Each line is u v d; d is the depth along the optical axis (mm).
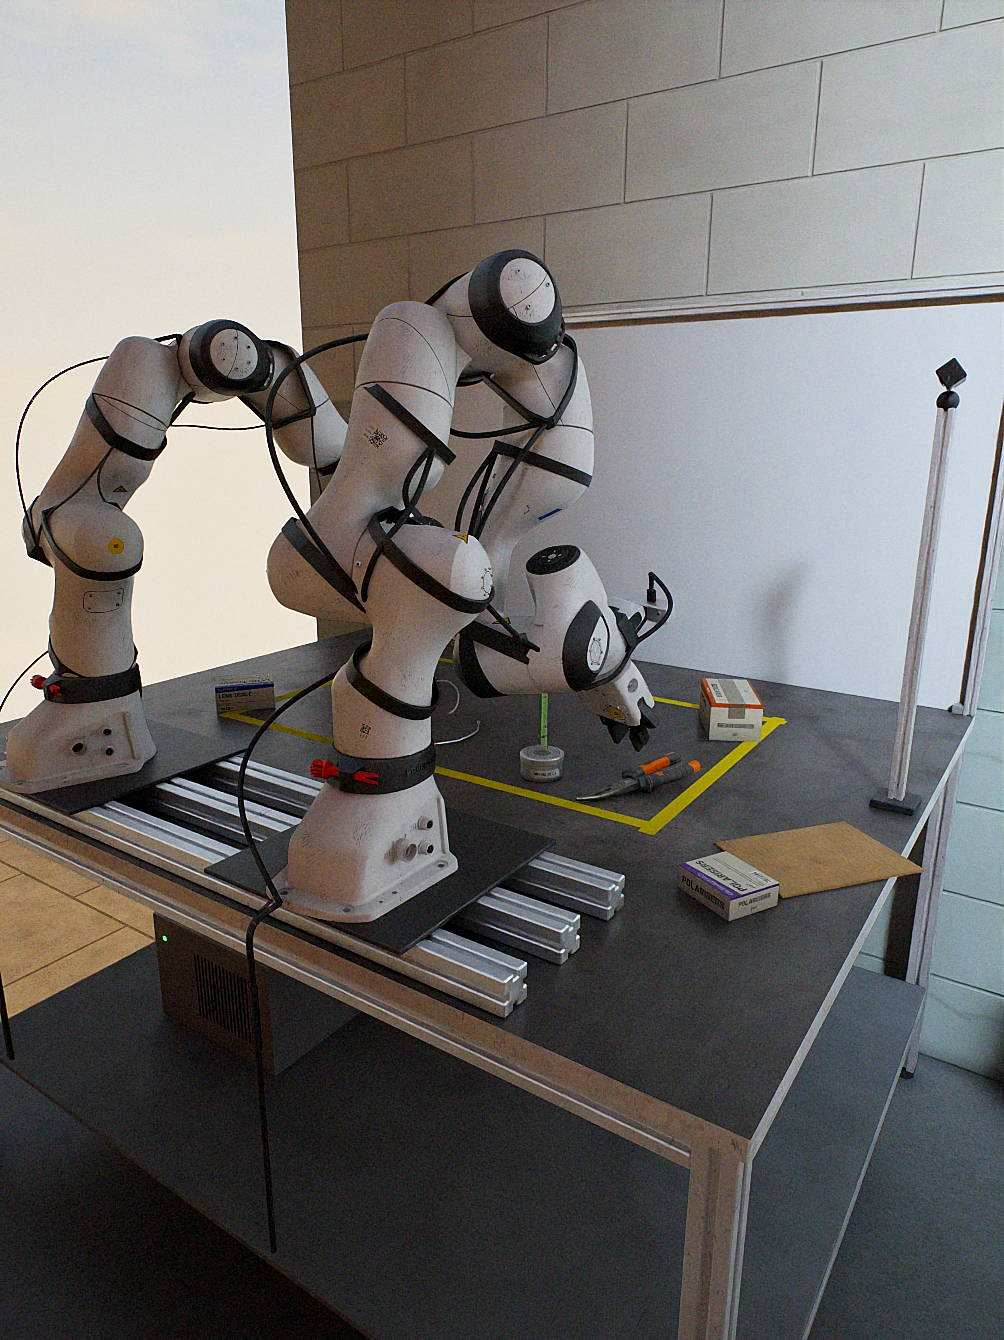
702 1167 733
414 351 934
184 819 1239
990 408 1605
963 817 1832
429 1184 1361
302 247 2485
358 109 2283
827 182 1721
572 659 1017
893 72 1622
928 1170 1680
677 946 947
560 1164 1399
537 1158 1410
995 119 1553
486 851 1057
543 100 2003
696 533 1969
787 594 1884
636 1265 1231
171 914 1112
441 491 2339
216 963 1613
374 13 2197
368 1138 1448
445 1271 1220
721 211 1841
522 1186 1358
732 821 1250
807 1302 1180
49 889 2980
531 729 1629
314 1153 1418
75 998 1799
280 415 1374
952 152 1598
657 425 1966
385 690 940
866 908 1024
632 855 1149
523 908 954
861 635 1817
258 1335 1368
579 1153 1420
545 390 1018
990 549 1636
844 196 1709
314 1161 1402
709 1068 766
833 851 1155
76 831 1209
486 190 2130
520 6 1986
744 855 1143
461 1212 1312
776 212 1783
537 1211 1315
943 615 1723
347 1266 1227
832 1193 1348
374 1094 1544
